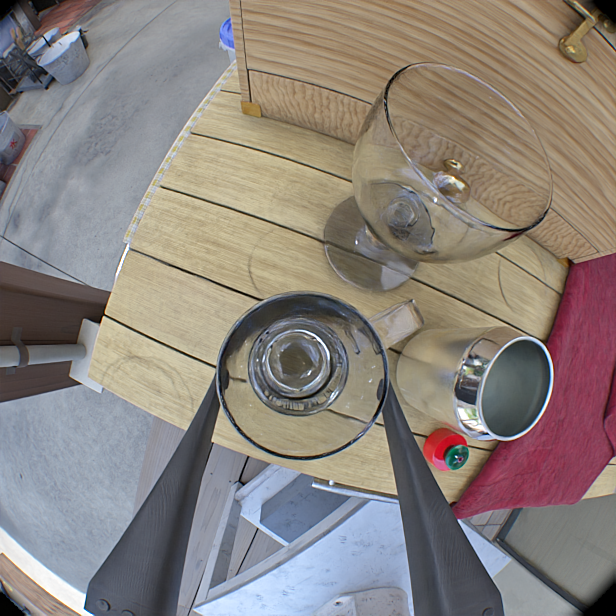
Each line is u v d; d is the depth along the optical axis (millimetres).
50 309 235
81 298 298
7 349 166
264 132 249
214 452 918
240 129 248
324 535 354
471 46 104
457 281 248
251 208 242
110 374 221
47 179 962
